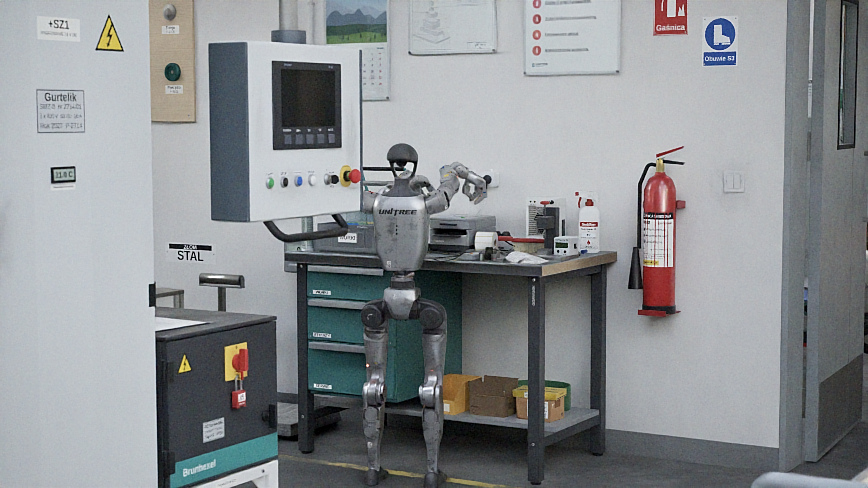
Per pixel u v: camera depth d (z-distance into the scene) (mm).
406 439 6706
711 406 6202
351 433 6835
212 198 3709
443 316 5811
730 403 6160
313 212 3901
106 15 3471
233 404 3923
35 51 3286
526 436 6642
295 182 3821
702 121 6126
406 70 6813
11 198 3245
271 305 7300
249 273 7353
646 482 5917
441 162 6758
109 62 3486
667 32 6170
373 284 6174
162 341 3719
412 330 6264
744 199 6063
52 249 3355
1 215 3222
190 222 7514
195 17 7396
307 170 3869
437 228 6406
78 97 3404
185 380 3769
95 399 3494
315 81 3872
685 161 6176
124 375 3575
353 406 6472
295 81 3797
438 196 5753
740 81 6033
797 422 6172
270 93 3721
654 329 6302
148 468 3664
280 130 3753
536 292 5805
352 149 4045
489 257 5976
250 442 4009
